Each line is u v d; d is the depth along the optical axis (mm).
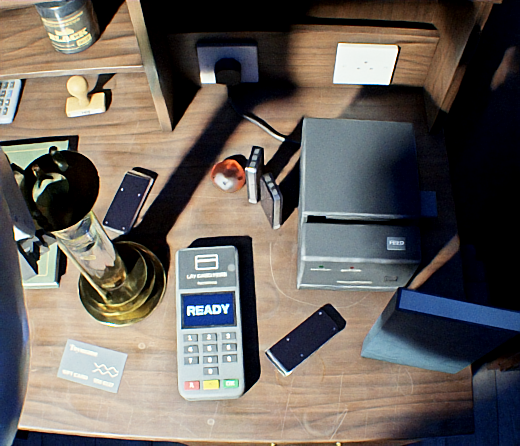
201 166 872
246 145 885
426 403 733
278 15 845
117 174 869
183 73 895
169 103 858
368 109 908
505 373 1525
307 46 835
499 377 1522
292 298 792
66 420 729
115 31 779
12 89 922
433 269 805
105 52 764
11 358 257
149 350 766
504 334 551
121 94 926
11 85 922
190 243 824
